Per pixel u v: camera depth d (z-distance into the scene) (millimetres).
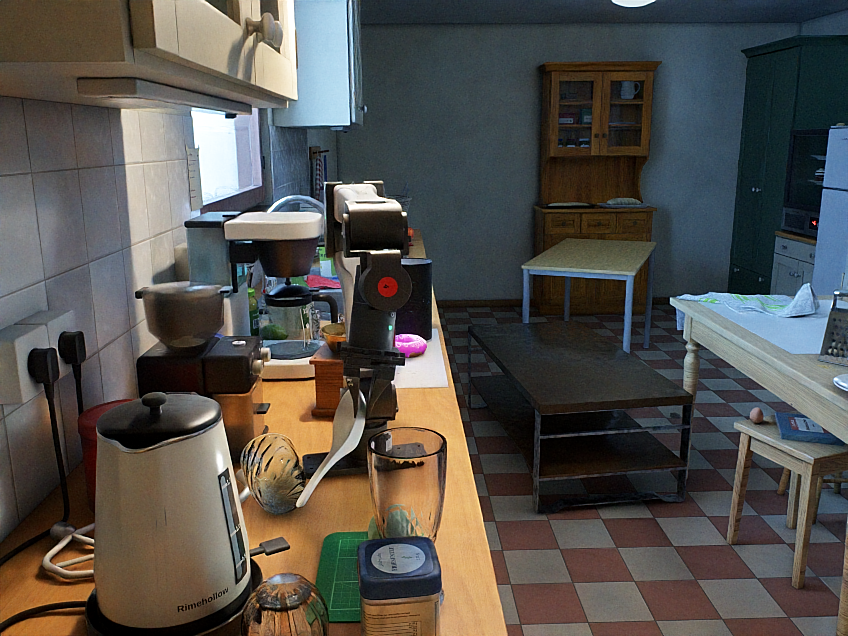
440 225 6093
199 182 1851
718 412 3815
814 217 4771
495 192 6045
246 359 1103
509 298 6251
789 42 5119
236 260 1480
